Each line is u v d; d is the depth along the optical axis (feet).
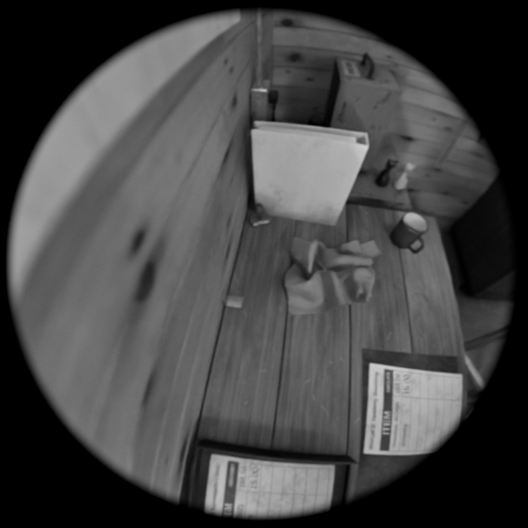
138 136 0.597
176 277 0.987
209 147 1.157
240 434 1.522
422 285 2.064
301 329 1.888
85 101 0.337
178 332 1.077
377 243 2.295
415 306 1.966
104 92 0.376
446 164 3.757
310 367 1.744
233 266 2.210
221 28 0.841
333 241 2.309
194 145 0.975
